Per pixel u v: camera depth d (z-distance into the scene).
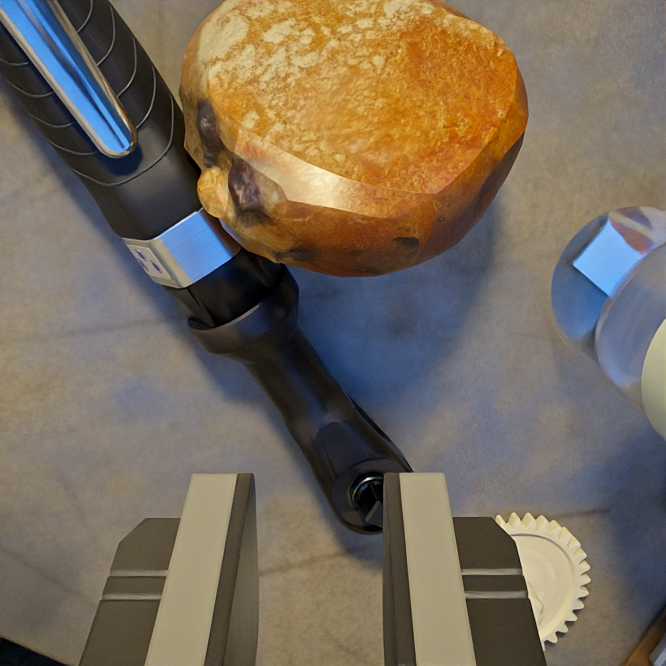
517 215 0.428
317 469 0.413
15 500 0.423
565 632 0.509
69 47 0.323
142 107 0.343
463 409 0.454
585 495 0.483
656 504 0.494
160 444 0.429
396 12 0.352
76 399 0.414
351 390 0.439
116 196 0.349
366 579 0.473
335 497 0.420
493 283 0.436
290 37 0.336
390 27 0.346
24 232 0.387
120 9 0.368
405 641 0.102
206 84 0.322
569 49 0.408
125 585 0.117
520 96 0.343
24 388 0.408
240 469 0.440
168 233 0.353
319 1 0.348
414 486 0.127
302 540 0.459
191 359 0.419
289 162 0.310
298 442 0.409
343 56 0.335
